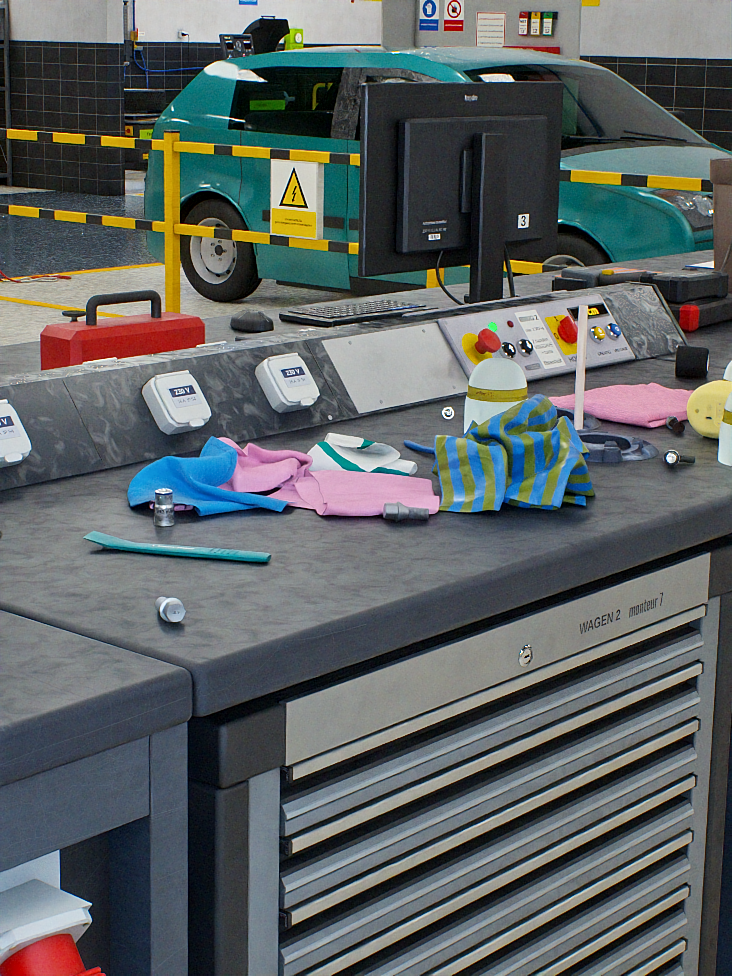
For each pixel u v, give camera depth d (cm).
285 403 264.1
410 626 188.2
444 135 337.2
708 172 982.2
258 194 1083.2
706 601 236.1
